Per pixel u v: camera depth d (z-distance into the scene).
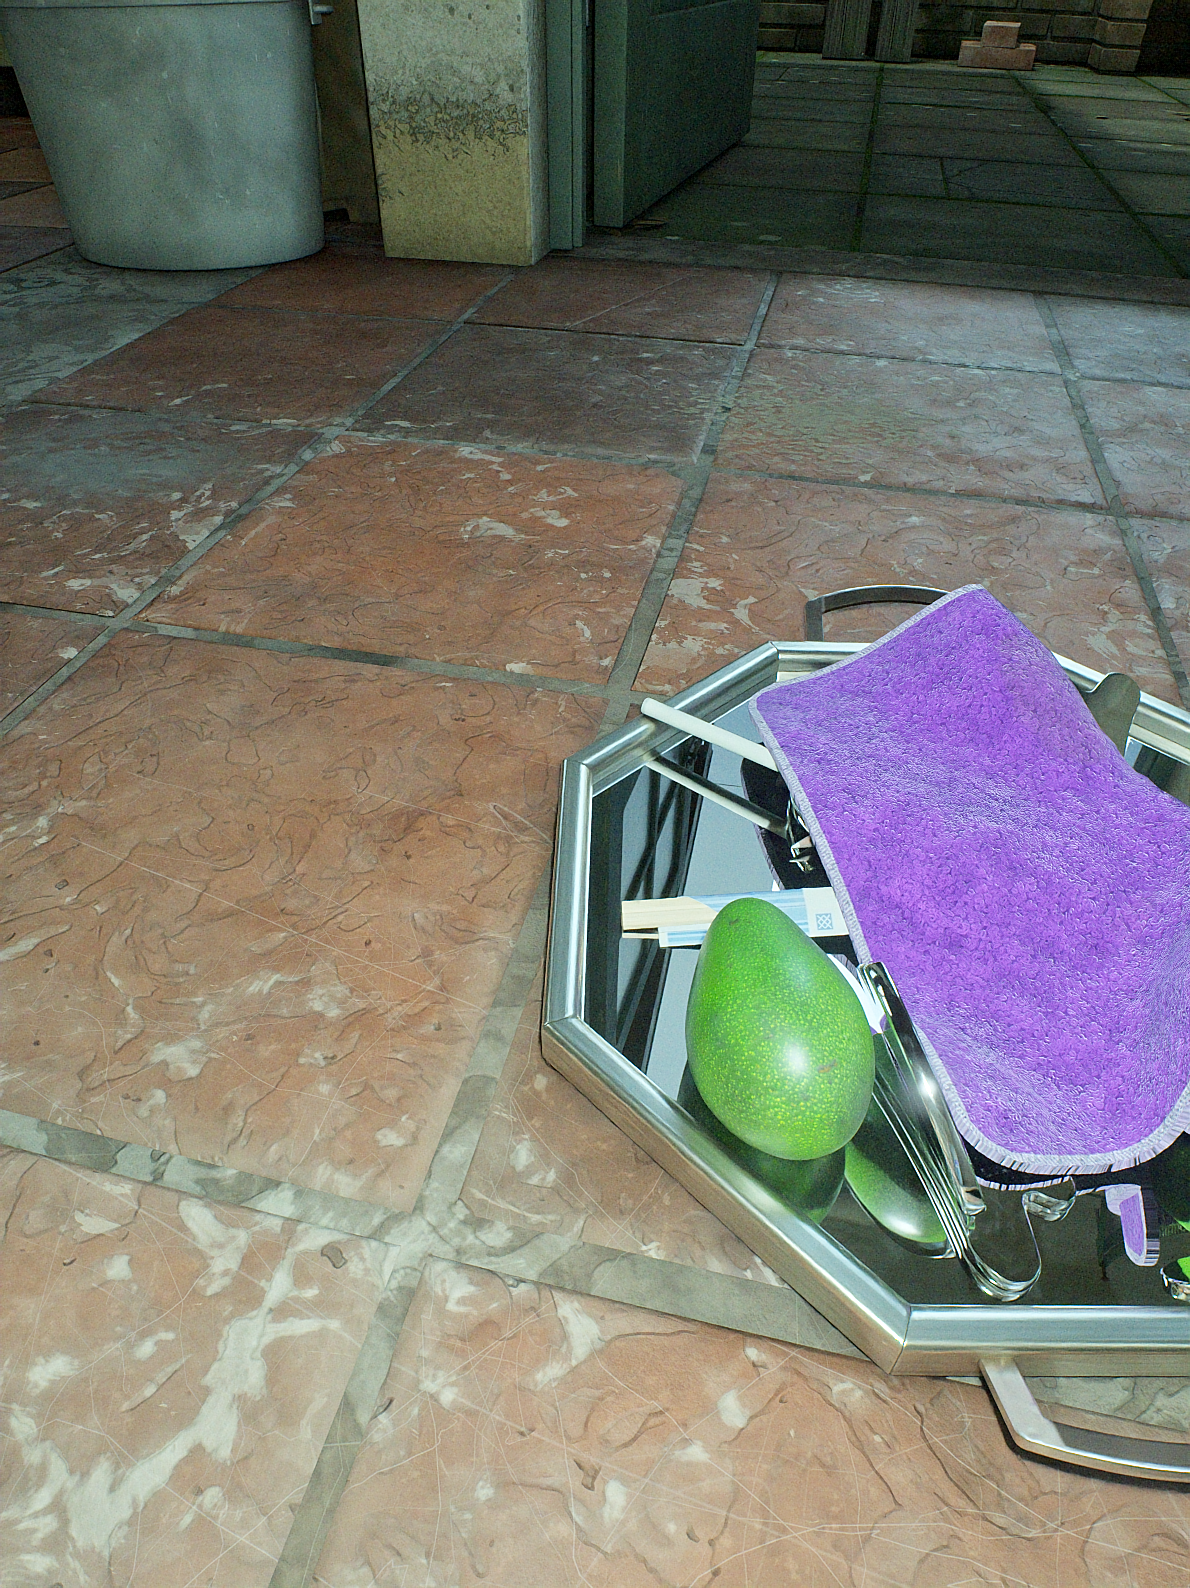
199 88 1.042
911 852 0.390
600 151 1.237
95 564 0.628
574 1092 0.349
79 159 1.100
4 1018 0.369
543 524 0.674
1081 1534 0.251
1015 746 0.423
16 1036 0.363
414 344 0.960
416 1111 0.342
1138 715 0.495
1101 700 0.484
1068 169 1.765
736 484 0.725
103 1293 0.294
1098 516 0.694
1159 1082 0.319
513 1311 0.293
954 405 0.853
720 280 1.144
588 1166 0.328
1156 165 1.831
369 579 0.616
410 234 1.201
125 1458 0.262
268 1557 0.247
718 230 1.343
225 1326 0.288
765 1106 0.293
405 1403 0.274
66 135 1.087
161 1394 0.274
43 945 0.395
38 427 0.800
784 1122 0.291
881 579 0.622
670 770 0.467
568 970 0.364
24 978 0.383
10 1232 0.307
